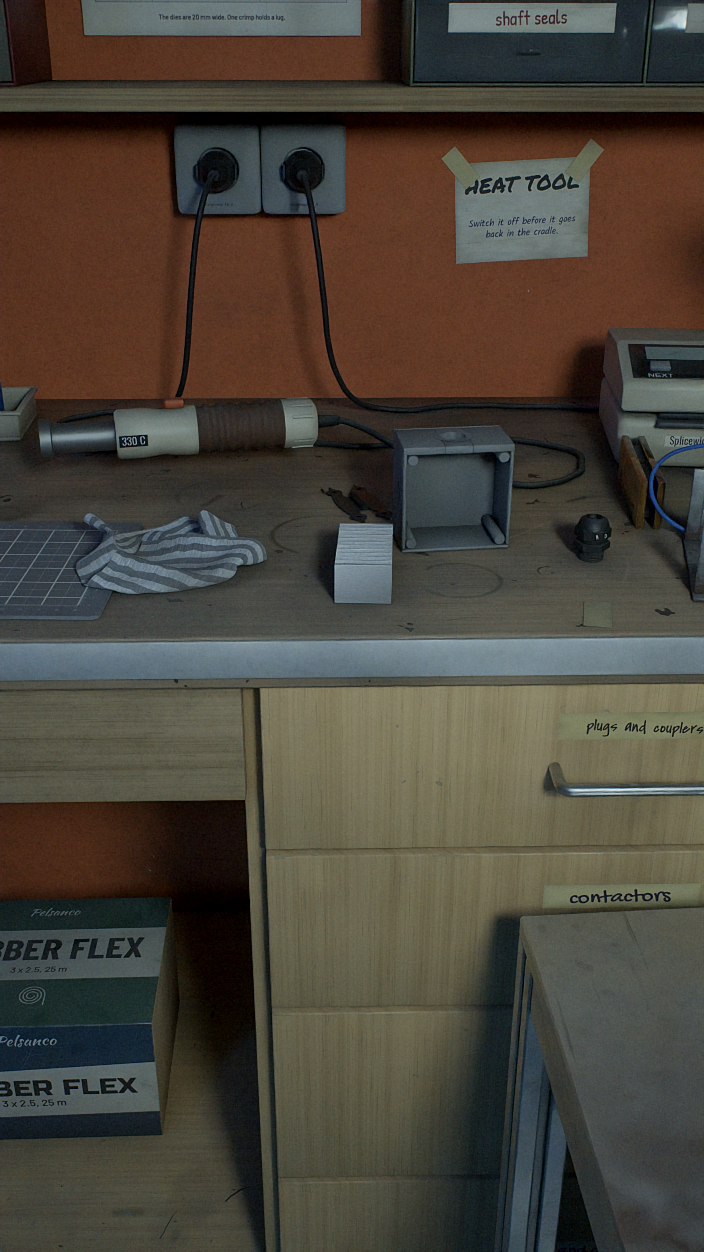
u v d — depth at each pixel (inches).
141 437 40.18
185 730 33.55
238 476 43.06
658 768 34.23
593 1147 26.59
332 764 33.92
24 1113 49.92
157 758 33.93
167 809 62.29
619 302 51.44
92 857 63.51
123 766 34.02
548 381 52.87
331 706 33.09
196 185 47.24
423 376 52.65
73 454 45.28
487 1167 41.19
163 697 33.07
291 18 46.19
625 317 51.73
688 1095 27.89
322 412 50.34
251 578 35.02
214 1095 52.70
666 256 50.65
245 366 52.28
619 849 35.62
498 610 33.10
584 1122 27.22
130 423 40.11
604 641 31.78
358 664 31.91
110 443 40.40
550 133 48.43
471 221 49.81
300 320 51.47
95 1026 47.98
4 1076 48.97
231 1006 57.52
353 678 32.23
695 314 51.74
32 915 53.88
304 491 41.66
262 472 43.46
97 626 32.17
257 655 31.73
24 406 46.90
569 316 51.65
